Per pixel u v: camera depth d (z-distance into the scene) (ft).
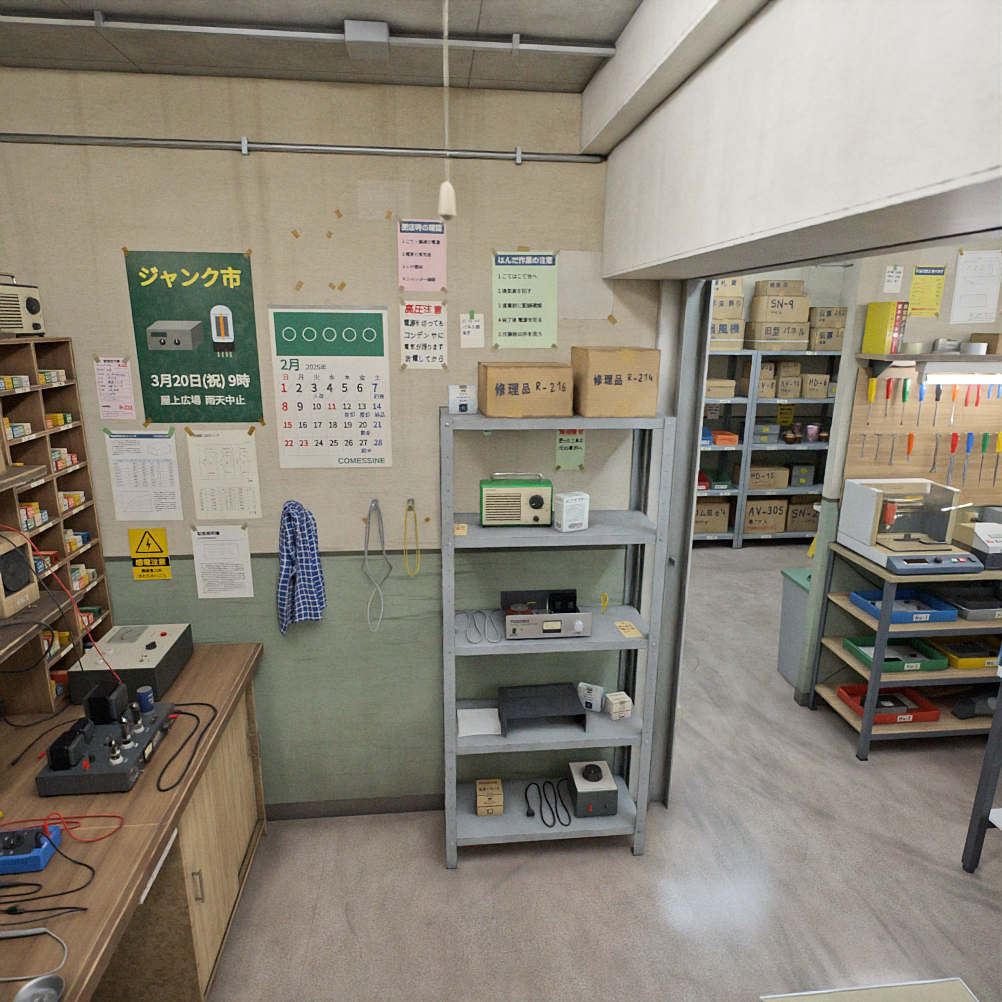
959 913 7.178
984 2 2.173
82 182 6.419
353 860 7.798
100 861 4.529
